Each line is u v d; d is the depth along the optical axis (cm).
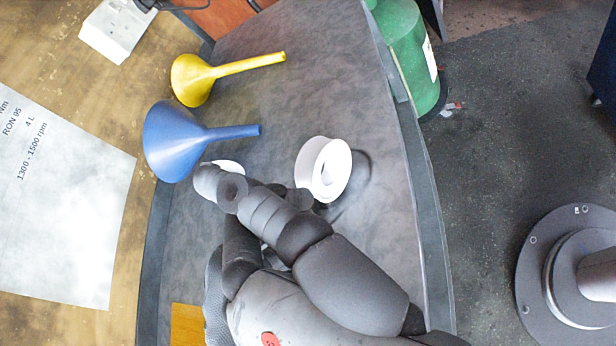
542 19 97.9
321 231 9.1
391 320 6.9
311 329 7.1
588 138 71.8
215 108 40.6
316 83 30.1
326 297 7.5
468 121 106.2
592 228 54.1
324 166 22.9
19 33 19.0
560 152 77.9
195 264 29.0
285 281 8.4
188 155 31.3
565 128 79.0
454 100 113.6
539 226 71.7
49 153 22.3
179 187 37.3
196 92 39.0
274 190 14.8
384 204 20.3
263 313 7.7
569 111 79.5
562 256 57.4
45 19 22.0
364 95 25.7
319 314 7.4
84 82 27.4
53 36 23.2
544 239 69.0
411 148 63.7
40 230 19.7
